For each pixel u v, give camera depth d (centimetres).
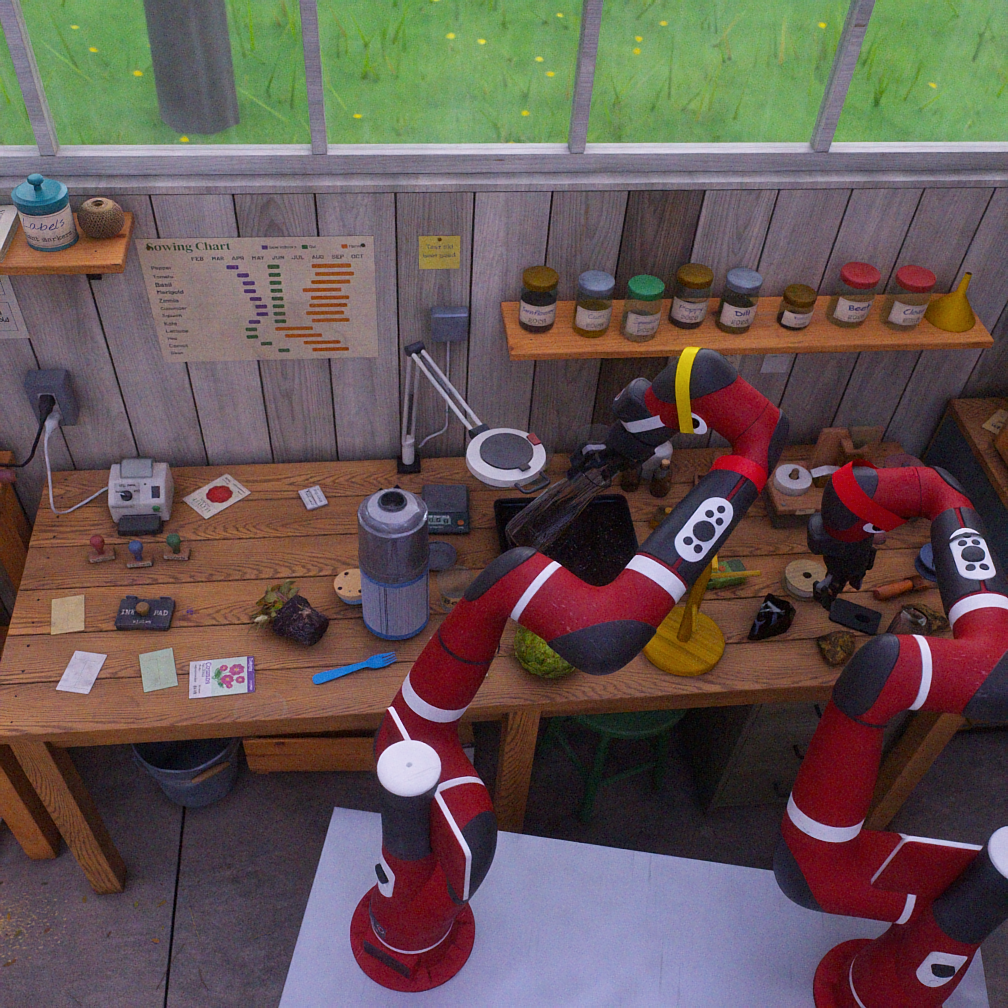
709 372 155.0
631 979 183.1
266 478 237.0
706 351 156.7
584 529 226.1
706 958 186.2
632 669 207.1
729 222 206.8
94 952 240.2
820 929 190.8
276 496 233.4
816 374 239.9
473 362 226.8
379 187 193.2
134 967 238.5
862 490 170.4
